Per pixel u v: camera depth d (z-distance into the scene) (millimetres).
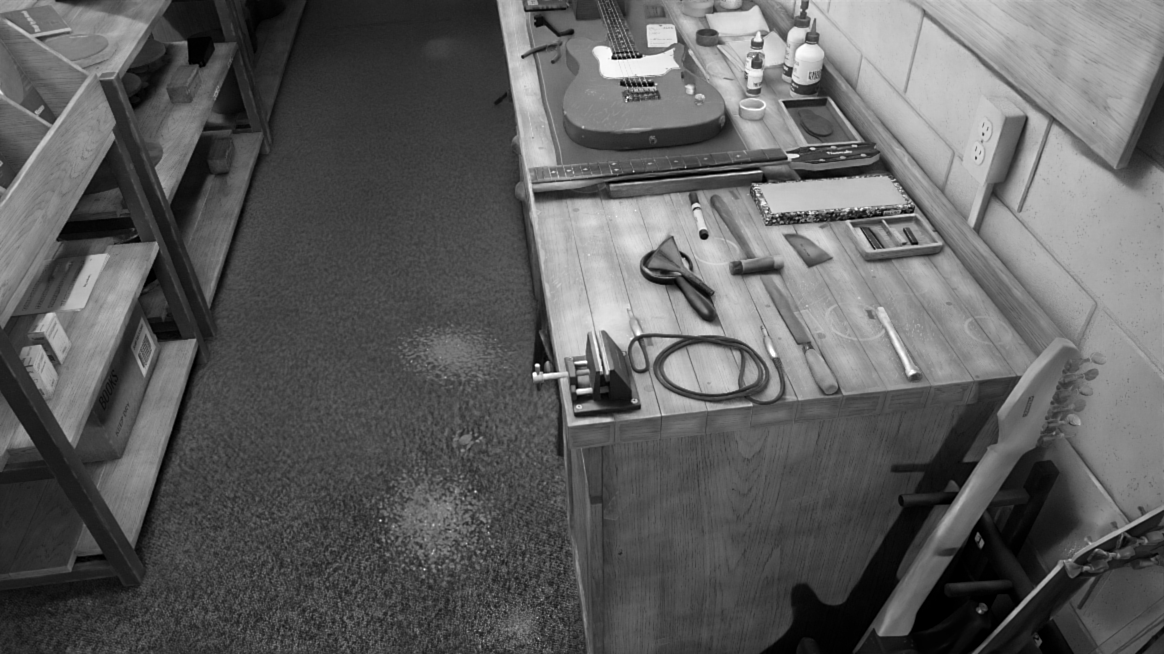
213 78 2988
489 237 3054
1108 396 1120
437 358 2572
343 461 2270
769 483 1296
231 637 1888
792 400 1157
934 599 1584
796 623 1570
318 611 1934
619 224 1486
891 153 1587
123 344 2228
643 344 1231
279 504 2164
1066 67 1087
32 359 1789
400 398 2445
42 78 2004
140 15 2437
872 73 1698
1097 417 1145
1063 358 967
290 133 3672
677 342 1241
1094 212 1110
